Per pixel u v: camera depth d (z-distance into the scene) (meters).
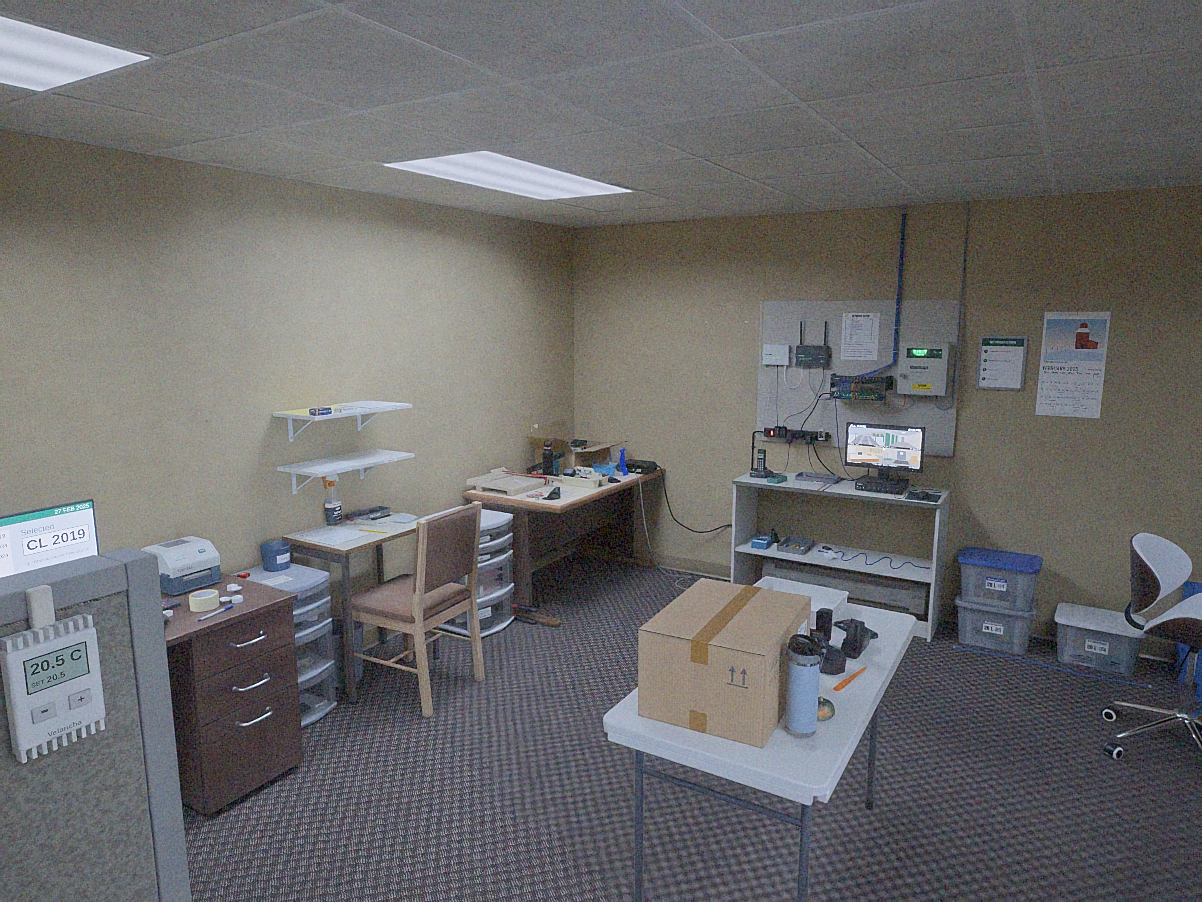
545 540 4.885
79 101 2.308
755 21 1.684
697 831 2.753
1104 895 2.450
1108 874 2.542
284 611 2.995
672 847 2.670
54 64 1.962
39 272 2.778
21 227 2.720
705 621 2.105
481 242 4.793
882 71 2.027
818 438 4.828
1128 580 4.155
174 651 2.748
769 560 5.171
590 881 2.510
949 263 4.387
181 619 2.761
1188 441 3.935
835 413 4.819
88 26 1.714
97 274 2.942
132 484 3.119
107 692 0.826
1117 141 2.841
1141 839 2.712
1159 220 3.870
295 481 3.773
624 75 2.064
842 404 4.789
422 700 3.533
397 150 3.005
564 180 3.648
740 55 1.896
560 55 1.903
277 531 3.717
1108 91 2.207
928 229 4.418
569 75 2.064
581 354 5.747
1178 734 3.392
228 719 2.827
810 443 4.860
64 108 2.396
